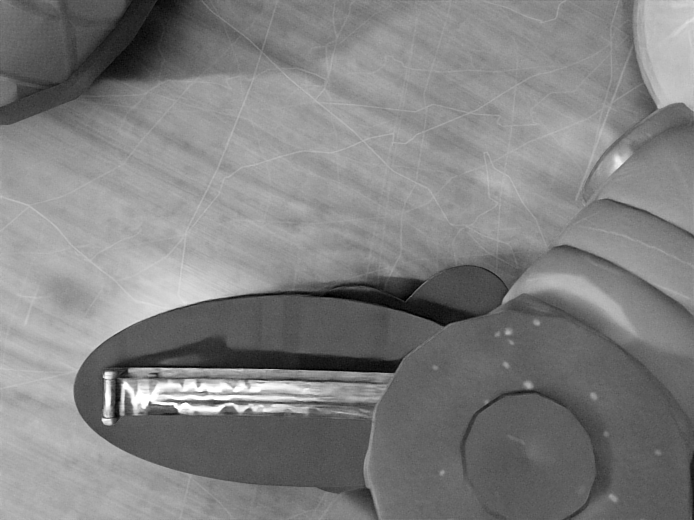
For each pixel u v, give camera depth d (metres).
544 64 0.159
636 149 0.050
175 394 0.141
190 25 0.153
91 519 0.153
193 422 0.150
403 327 0.148
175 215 0.153
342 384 0.141
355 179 0.156
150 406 0.140
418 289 0.152
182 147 0.153
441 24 0.157
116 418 0.138
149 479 0.154
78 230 0.152
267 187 0.155
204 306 0.150
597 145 0.161
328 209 0.156
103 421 0.138
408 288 0.158
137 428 0.148
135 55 0.152
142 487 0.154
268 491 0.156
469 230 0.159
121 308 0.153
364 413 0.141
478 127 0.158
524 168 0.159
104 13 0.119
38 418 0.152
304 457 0.150
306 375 0.149
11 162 0.150
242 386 0.142
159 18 0.152
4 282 0.151
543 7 0.159
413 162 0.157
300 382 0.142
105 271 0.152
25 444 0.151
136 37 0.152
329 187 0.156
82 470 0.152
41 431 0.152
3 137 0.150
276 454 0.150
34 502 0.152
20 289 0.151
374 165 0.157
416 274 0.158
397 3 0.157
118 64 0.152
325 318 0.150
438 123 0.158
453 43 0.158
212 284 0.154
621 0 0.161
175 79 0.153
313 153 0.156
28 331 0.151
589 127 0.161
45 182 0.151
